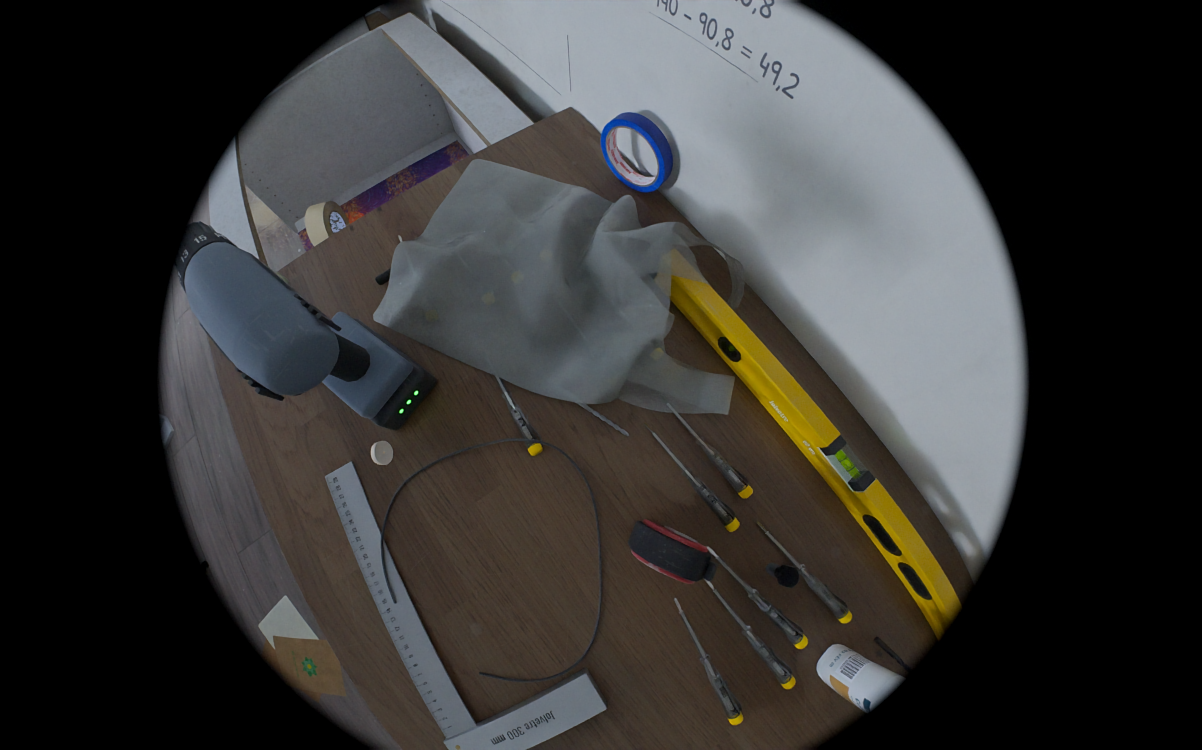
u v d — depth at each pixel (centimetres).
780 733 31.4
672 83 35.2
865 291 31.4
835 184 27.8
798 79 24.6
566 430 40.1
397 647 33.6
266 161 77.4
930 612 32.8
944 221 21.9
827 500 37.9
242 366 18.9
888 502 33.0
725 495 38.2
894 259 27.1
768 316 43.6
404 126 94.1
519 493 38.4
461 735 30.7
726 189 38.7
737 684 33.1
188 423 131.4
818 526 37.2
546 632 34.7
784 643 34.1
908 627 33.9
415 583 35.9
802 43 22.2
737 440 39.7
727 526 36.3
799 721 31.7
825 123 25.2
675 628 34.8
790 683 31.8
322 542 36.8
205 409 133.1
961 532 34.7
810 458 38.5
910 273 26.6
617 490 38.4
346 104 79.7
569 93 51.9
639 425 40.2
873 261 28.9
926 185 21.6
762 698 32.6
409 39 65.9
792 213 33.3
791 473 38.7
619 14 34.1
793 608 35.0
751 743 31.3
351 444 39.7
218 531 120.0
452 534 37.2
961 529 34.5
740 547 36.8
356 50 69.8
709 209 43.0
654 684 33.3
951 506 34.7
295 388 20.6
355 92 78.6
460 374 41.9
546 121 52.4
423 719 32.1
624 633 34.7
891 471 38.6
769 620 34.8
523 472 38.9
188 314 145.5
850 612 33.8
